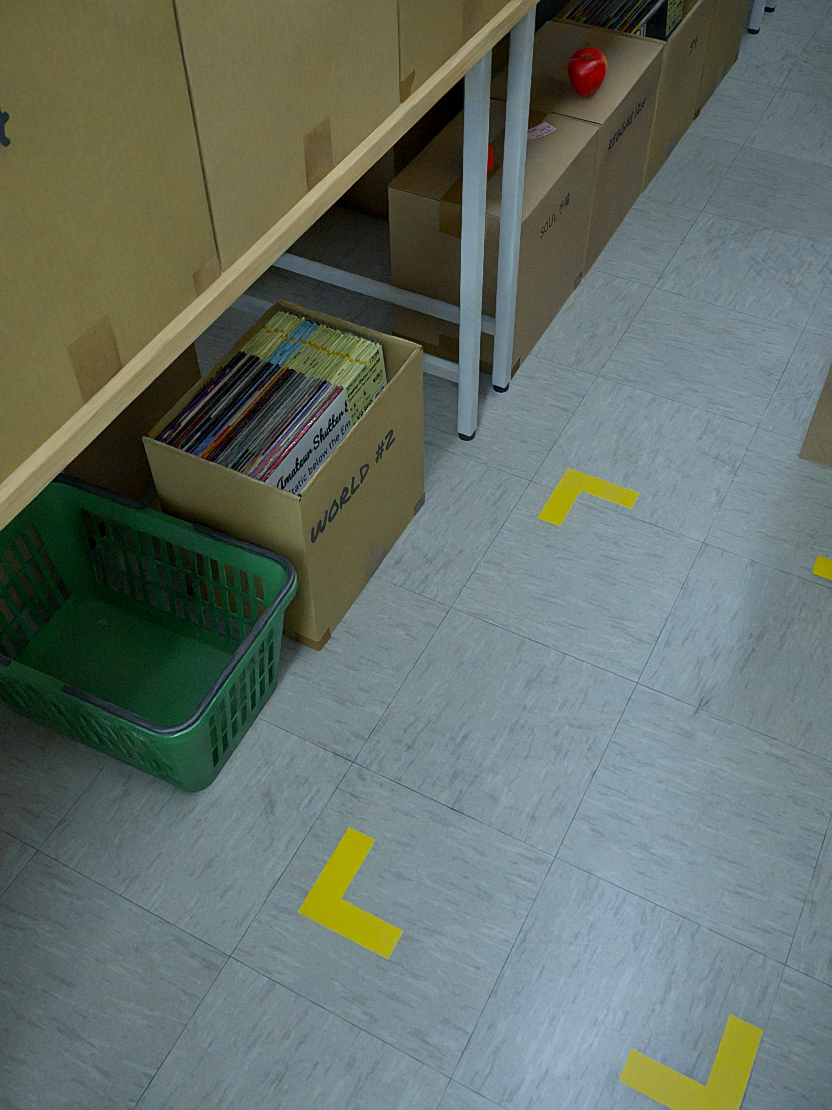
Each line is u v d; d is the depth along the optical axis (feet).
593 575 5.712
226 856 4.732
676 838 4.764
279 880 4.660
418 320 6.707
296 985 4.377
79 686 5.286
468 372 5.975
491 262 6.134
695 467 6.209
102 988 4.377
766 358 6.809
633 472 6.188
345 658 5.391
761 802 4.870
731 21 8.604
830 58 9.305
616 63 6.997
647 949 4.455
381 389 5.421
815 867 4.673
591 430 6.412
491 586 5.672
